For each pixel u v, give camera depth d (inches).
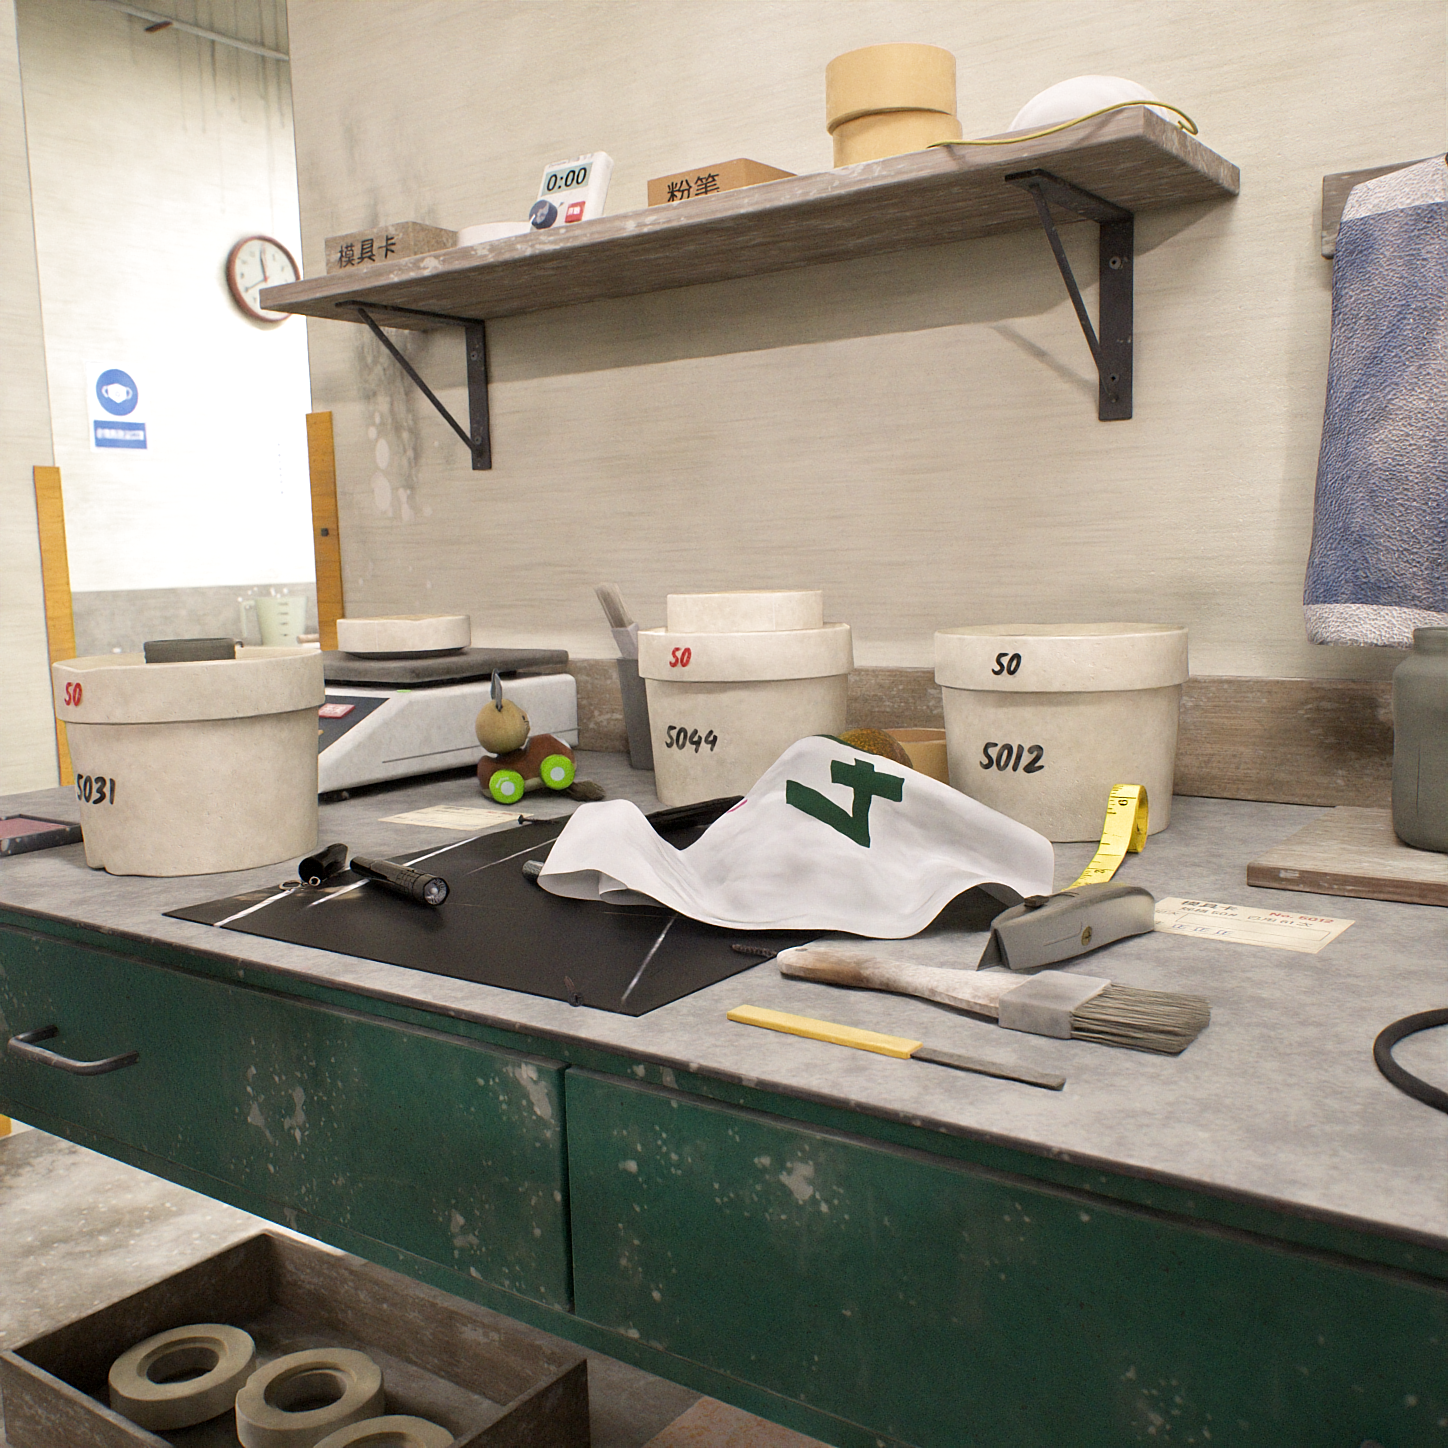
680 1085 25.64
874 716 53.32
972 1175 22.21
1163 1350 20.68
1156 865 37.02
